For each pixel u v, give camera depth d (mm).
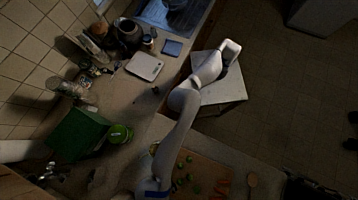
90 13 850
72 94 701
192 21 1066
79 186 754
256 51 2036
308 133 1713
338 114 1778
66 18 742
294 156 1640
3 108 656
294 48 2050
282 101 1826
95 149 740
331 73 1938
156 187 414
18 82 668
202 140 820
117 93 898
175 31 1033
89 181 660
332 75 1930
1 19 540
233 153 800
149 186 414
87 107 788
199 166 761
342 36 2109
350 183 1562
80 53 897
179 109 470
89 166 781
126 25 966
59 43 761
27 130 795
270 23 2177
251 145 1674
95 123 660
